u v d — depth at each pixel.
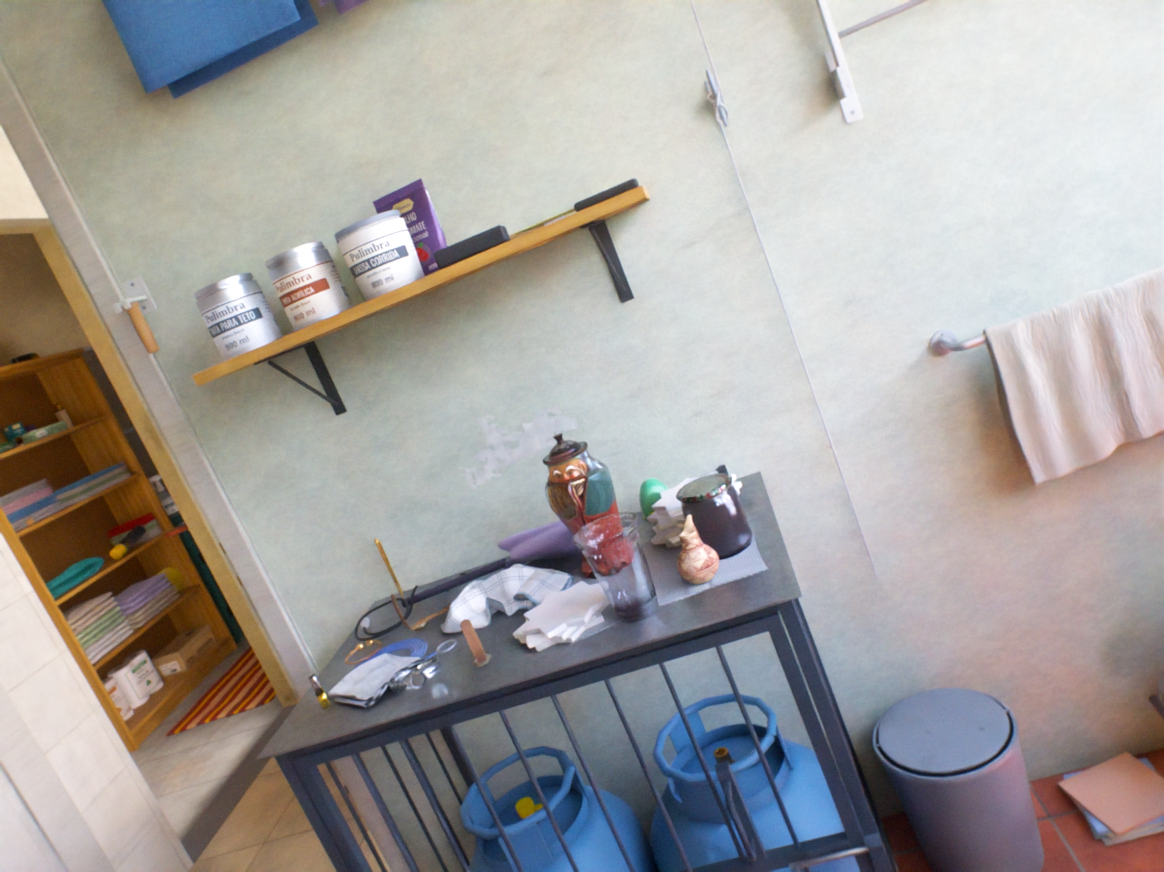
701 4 1.342
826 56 1.337
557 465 1.315
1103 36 1.289
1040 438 1.370
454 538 1.639
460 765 1.750
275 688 3.453
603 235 1.449
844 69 1.308
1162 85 1.297
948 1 1.301
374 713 1.196
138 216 1.542
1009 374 1.357
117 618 3.893
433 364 1.551
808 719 1.107
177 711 3.945
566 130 1.416
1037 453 1.382
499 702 1.155
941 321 1.427
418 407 1.577
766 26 1.339
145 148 1.507
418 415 1.581
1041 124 1.331
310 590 1.707
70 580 3.784
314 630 1.731
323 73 1.437
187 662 4.214
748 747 1.468
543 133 1.422
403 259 1.311
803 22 1.332
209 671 4.302
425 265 1.423
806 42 1.339
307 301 1.332
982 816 1.371
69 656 2.409
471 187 1.459
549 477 1.347
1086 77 1.306
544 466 1.578
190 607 4.482
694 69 1.368
